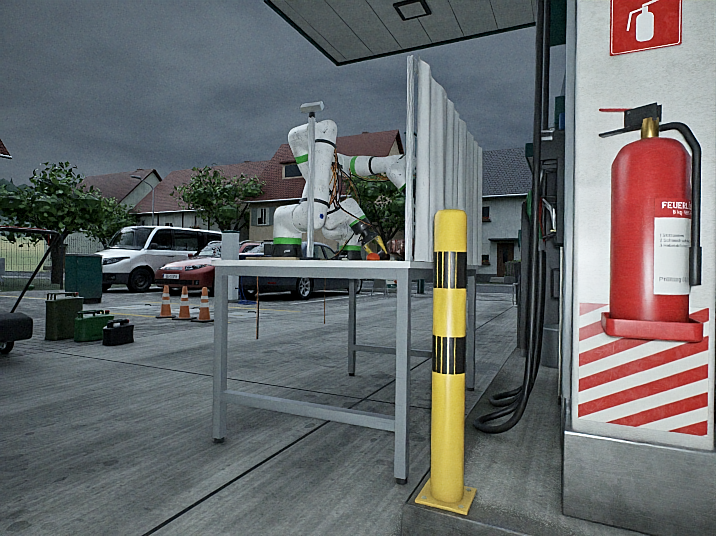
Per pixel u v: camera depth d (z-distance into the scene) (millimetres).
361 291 14486
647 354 1092
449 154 1954
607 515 1110
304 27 6665
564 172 1585
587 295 1150
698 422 1048
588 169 1151
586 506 1130
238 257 9313
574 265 1168
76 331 4341
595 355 1140
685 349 1060
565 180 1577
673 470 1053
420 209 1574
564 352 1572
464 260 1212
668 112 1078
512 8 6107
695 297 1053
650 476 1072
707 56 1046
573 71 1564
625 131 1047
